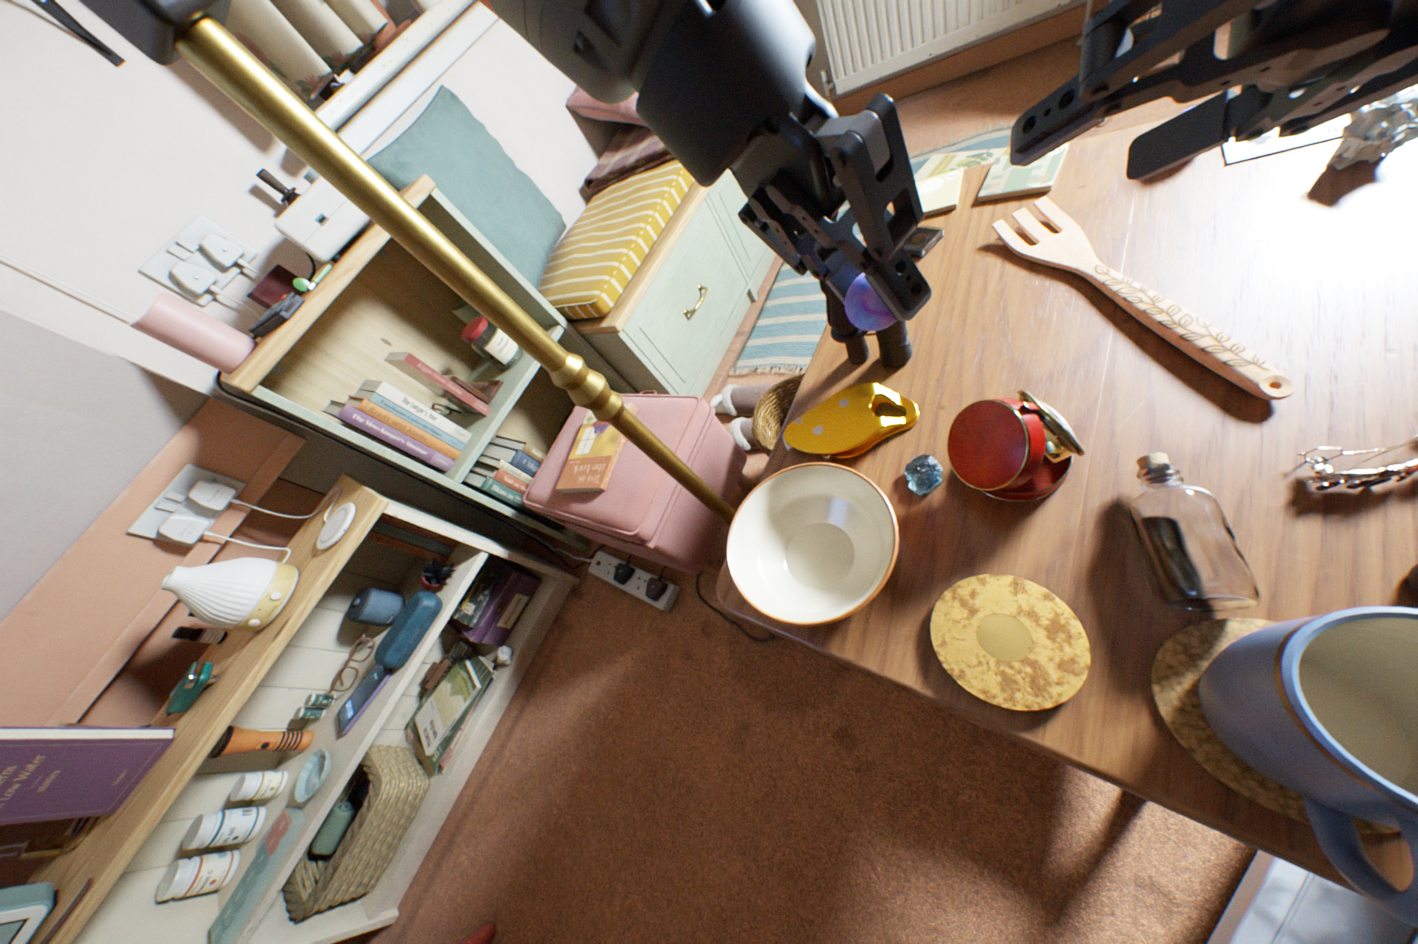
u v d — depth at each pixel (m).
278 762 0.993
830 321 0.428
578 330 1.121
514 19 0.168
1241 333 0.312
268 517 0.960
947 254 0.486
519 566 1.259
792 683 0.829
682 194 1.138
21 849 0.783
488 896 0.919
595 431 0.898
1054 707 0.265
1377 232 0.302
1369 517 0.240
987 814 0.616
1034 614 0.284
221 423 0.839
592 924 0.796
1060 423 0.279
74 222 0.711
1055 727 0.261
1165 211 0.385
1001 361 0.392
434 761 1.060
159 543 0.806
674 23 0.158
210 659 0.835
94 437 0.688
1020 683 0.271
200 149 0.796
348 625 1.051
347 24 0.847
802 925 0.655
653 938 0.739
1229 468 0.279
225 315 0.857
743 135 0.179
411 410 0.910
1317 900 0.386
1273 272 0.321
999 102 1.369
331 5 0.823
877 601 0.344
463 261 0.319
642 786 0.873
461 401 0.998
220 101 0.804
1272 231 0.335
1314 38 0.136
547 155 1.293
